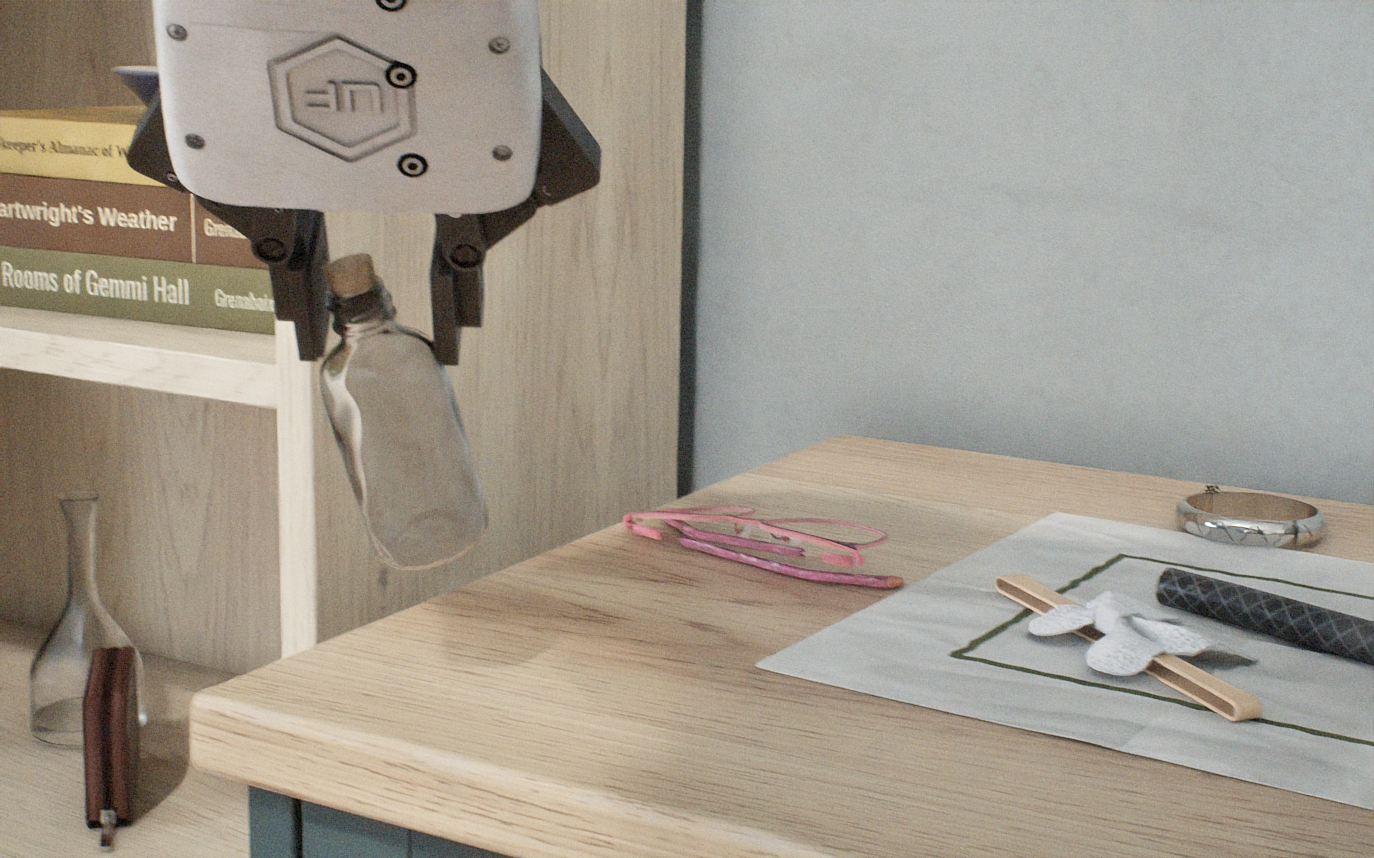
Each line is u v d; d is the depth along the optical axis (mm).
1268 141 954
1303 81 942
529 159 525
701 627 710
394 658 668
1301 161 948
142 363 870
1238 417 983
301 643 844
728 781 567
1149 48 976
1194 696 642
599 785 561
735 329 1117
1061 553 821
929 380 1063
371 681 644
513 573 773
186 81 502
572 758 581
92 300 950
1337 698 649
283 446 831
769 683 652
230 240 910
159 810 1070
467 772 576
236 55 495
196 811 1070
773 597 750
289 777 611
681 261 1127
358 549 859
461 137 516
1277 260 961
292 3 483
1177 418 998
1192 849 527
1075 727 614
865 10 1047
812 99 1071
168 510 1302
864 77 1053
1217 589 724
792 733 606
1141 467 1012
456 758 580
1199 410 992
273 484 1253
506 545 963
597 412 1026
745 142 1095
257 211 551
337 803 603
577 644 688
